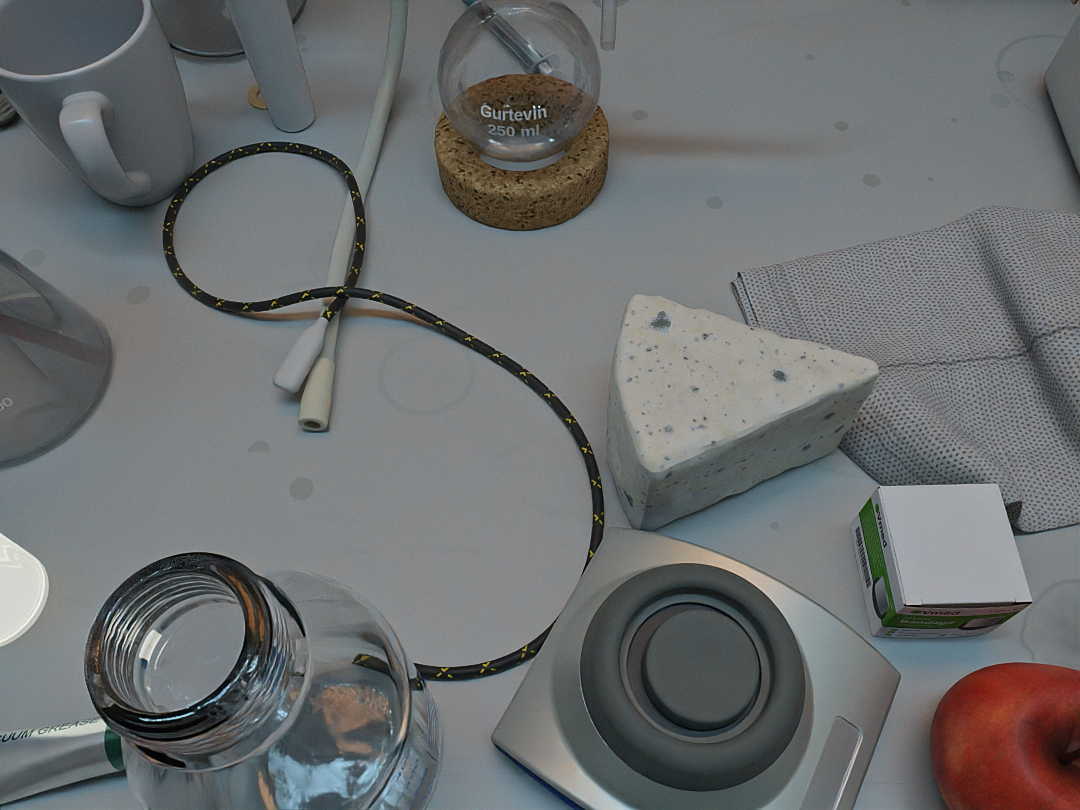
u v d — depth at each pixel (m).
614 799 0.307
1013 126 0.518
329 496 0.408
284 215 0.495
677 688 0.292
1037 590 0.379
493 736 0.333
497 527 0.398
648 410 0.349
